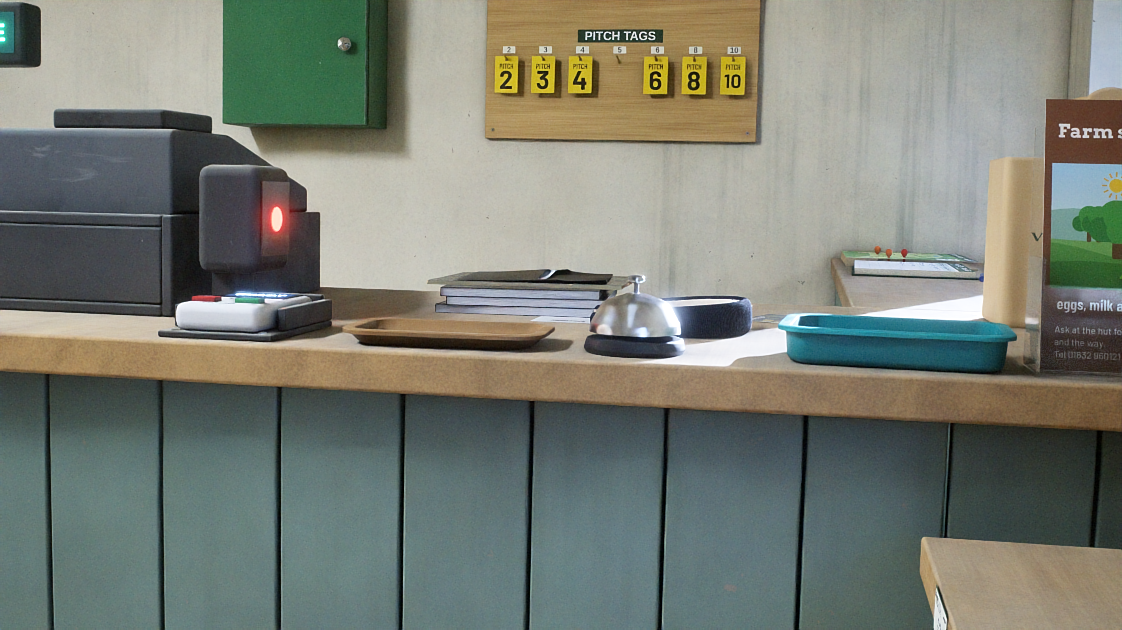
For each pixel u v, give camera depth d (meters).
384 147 3.083
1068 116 0.972
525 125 2.994
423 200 3.076
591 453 1.035
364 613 1.085
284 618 1.099
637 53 2.930
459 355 1.009
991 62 2.801
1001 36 2.793
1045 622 0.752
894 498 0.992
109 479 1.120
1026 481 0.972
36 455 1.133
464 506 1.060
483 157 3.038
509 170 3.029
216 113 3.159
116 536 1.124
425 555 1.070
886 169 2.864
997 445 0.974
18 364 1.084
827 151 2.885
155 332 1.107
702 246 2.957
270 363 1.039
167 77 3.176
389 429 1.066
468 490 1.058
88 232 1.247
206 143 1.314
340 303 1.435
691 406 0.976
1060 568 0.865
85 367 1.071
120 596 1.128
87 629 1.138
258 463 1.092
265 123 2.976
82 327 1.132
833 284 2.907
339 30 2.922
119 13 3.186
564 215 3.013
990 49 2.799
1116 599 0.798
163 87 3.180
